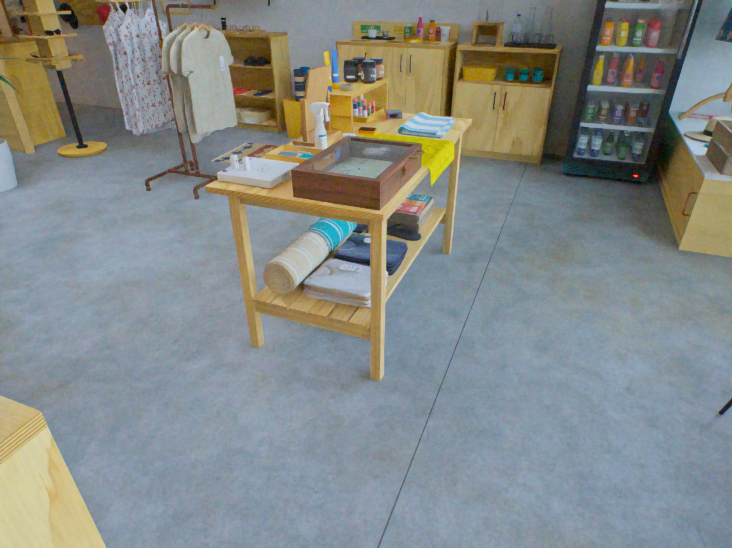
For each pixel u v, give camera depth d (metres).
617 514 1.431
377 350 1.834
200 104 3.218
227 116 3.522
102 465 1.573
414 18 4.360
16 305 2.354
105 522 1.407
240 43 5.069
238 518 1.418
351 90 2.252
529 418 1.747
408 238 2.376
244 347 2.085
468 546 1.349
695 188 2.804
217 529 1.389
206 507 1.448
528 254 2.809
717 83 3.786
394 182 1.567
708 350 2.074
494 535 1.376
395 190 1.593
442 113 4.283
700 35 3.686
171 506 1.450
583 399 1.828
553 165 4.193
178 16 5.203
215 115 3.401
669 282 2.548
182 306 2.349
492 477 1.538
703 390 1.870
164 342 2.113
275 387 1.879
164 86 3.561
